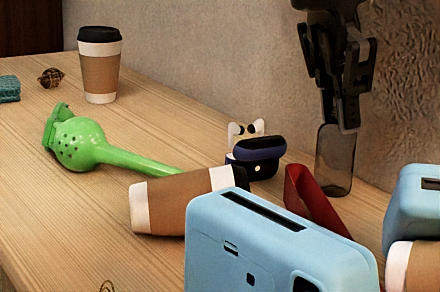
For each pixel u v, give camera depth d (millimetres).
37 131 910
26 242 620
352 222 665
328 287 330
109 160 748
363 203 706
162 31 1128
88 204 698
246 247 370
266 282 362
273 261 355
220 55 986
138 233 639
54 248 610
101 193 723
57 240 625
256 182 755
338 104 680
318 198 654
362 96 751
